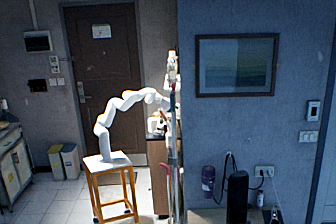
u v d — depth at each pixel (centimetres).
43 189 464.7
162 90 453.5
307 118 217.7
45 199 441.0
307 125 224.0
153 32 418.0
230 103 217.3
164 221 386.6
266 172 237.3
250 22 193.7
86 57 432.6
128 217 362.6
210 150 233.2
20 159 441.4
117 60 434.7
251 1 188.3
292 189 247.7
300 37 197.4
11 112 467.4
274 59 202.0
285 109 218.9
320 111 219.3
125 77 445.8
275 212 238.0
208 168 232.2
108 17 409.7
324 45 199.4
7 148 407.0
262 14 191.6
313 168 239.4
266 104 217.4
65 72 441.5
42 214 410.3
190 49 201.3
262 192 242.8
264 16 192.1
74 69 439.9
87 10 405.4
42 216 406.5
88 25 413.8
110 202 383.8
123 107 319.6
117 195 441.3
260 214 244.4
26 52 428.7
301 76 208.6
